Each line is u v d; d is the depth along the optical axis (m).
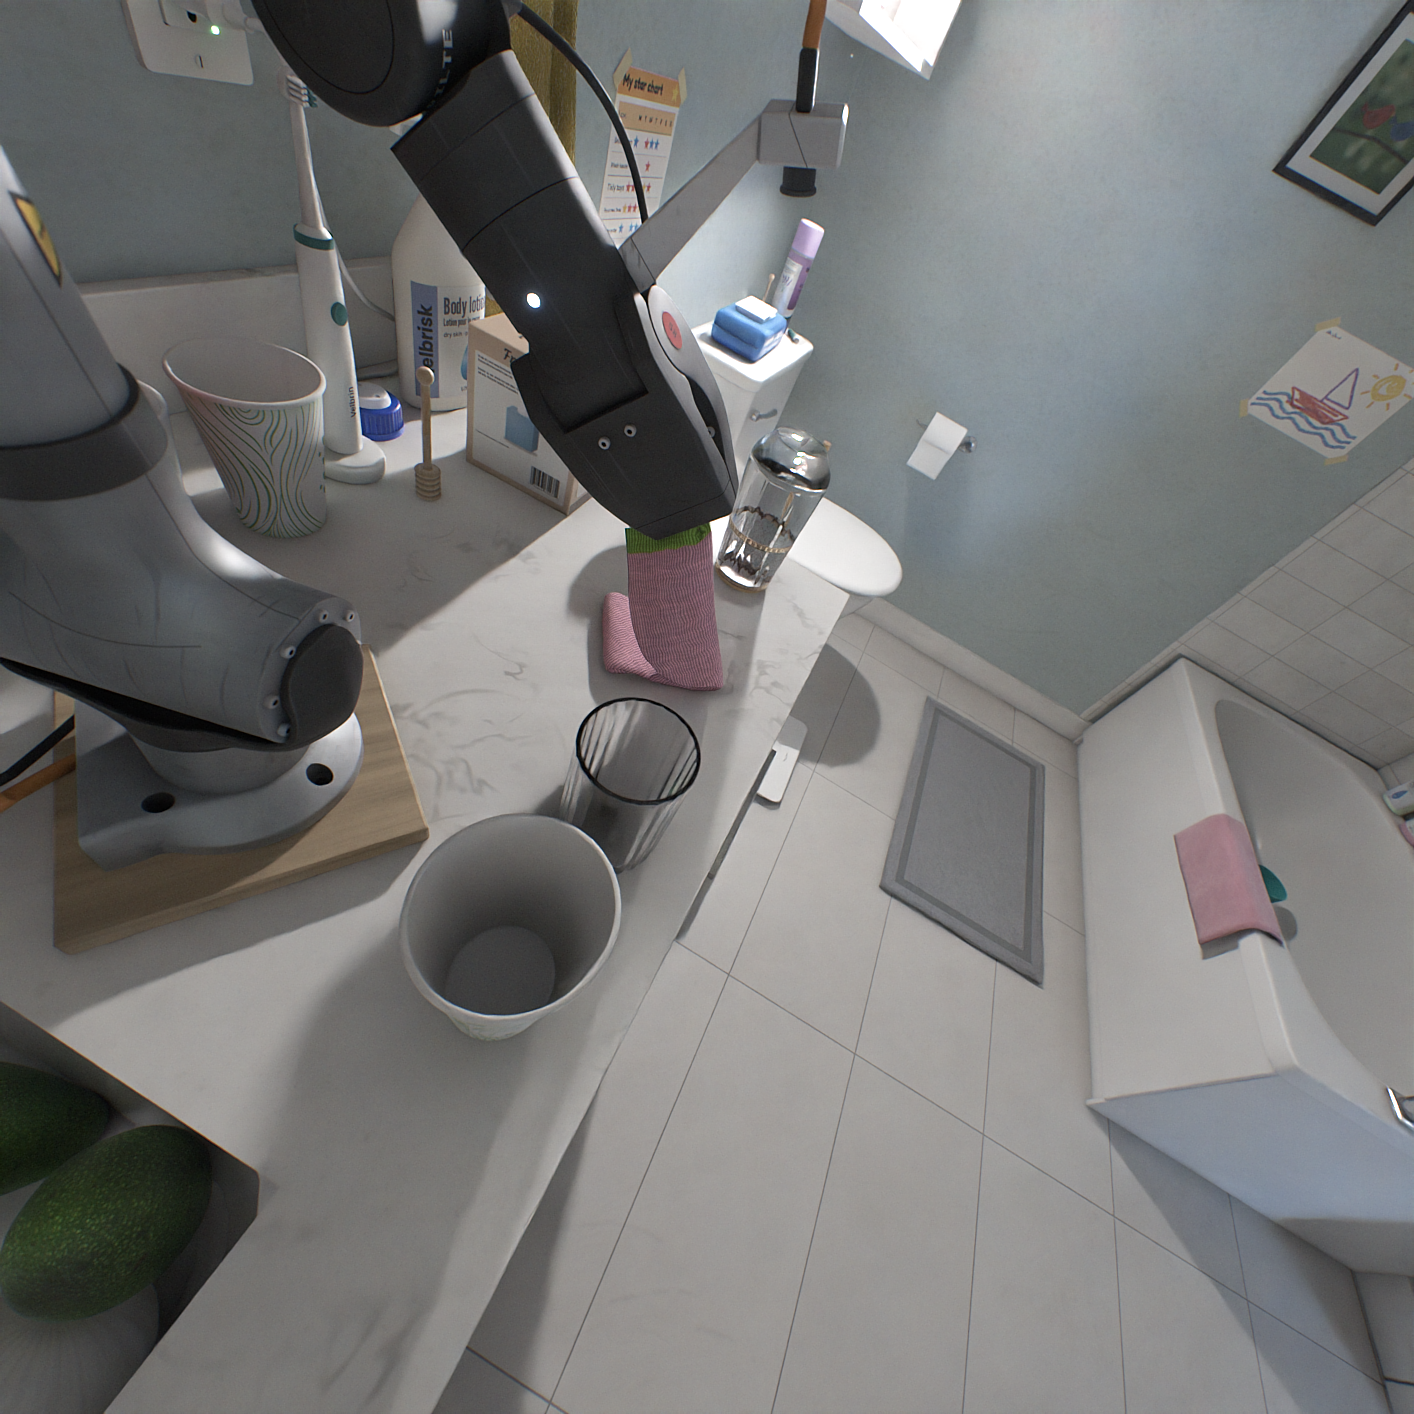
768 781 1.507
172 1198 0.259
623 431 0.313
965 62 1.266
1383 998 1.406
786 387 1.448
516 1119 0.270
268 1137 0.239
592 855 0.252
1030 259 1.414
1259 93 1.140
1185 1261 1.154
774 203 1.309
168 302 0.424
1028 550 1.816
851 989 1.263
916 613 2.094
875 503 1.916
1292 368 1.348
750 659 0.523
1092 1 1.153
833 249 1.554
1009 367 1.557
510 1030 0.248
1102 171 1.282
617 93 0.721
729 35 0.856
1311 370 1.338
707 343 1.200
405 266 0.492
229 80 0.399
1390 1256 1.173
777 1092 1.089
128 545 0.182
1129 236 1.325
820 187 1.488
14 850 0.267
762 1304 0.900
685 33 0.773
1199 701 1.657
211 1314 0.208
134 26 0.350
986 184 1.366
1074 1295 1.052
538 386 0.308
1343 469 1.418
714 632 0.432
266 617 0.219
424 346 0.539
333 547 0.439
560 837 0.256
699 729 0.452
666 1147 0.980
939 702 1.993
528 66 0.544
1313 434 1.401
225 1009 0.259
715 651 0.440
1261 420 1.423
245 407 0.345
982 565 1.899
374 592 0.426
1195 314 1.359
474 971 0.295
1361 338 1.279
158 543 0.189
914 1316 0.955
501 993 0.294
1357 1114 0.960
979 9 1.214
